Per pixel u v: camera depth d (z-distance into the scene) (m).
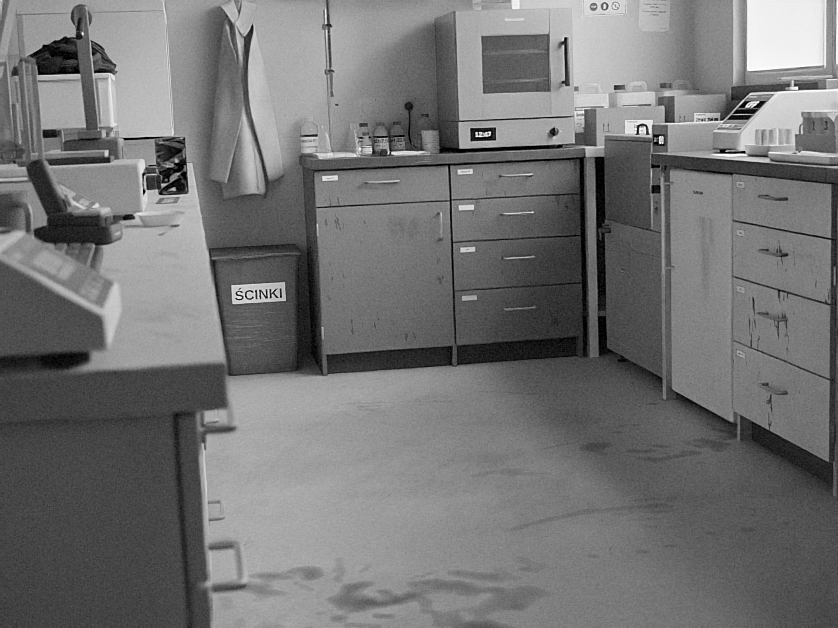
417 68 5.967
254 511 3.728
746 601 2.925
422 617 2.907
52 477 1.084
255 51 5.734
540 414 4.749
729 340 4.311
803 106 4.458
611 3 6.073
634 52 6.126
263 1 5.809
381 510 3.691
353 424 4.709
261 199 5.933
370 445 4.407
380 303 5.559
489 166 5.553
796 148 4.077
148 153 4.705
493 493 3.810
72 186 2.571
